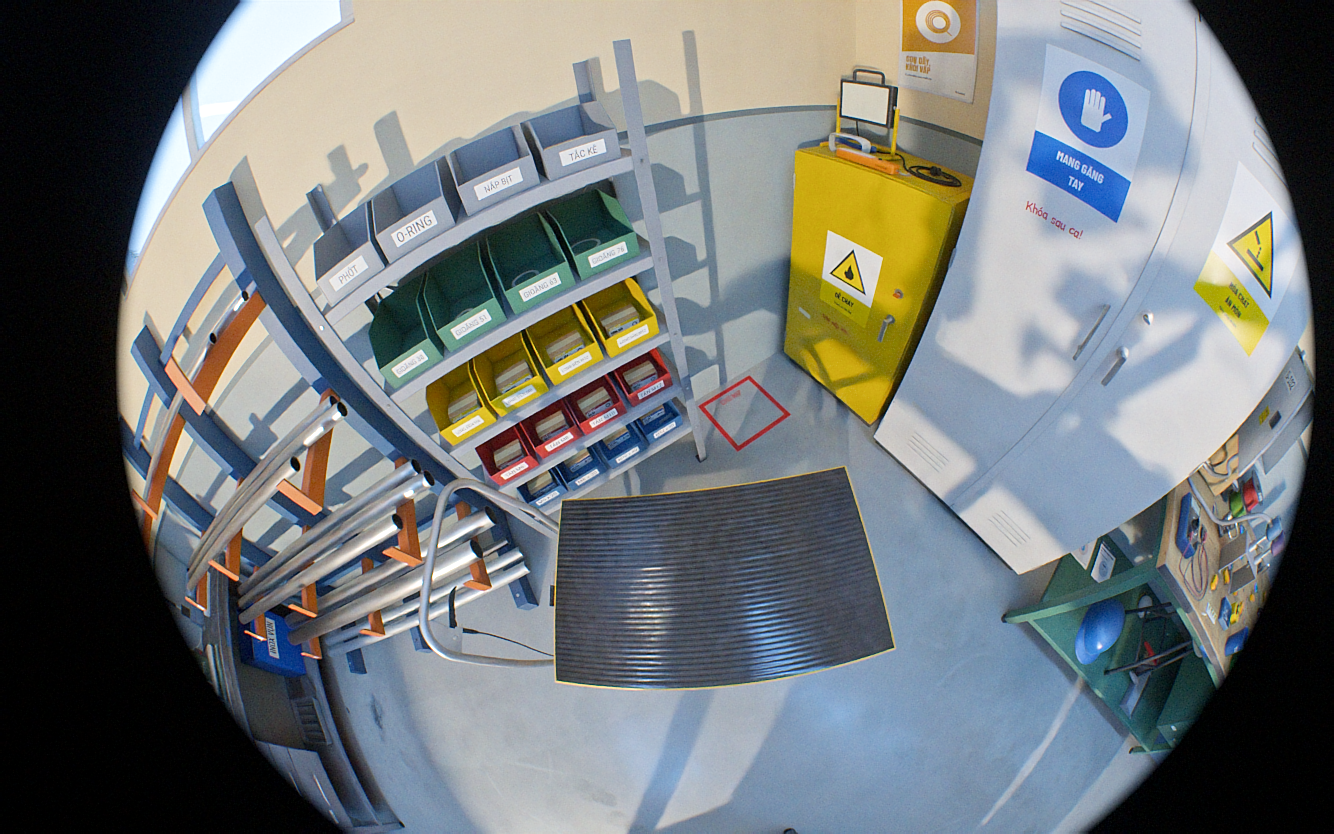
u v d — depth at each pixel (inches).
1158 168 6.96
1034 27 9.22
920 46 29.32
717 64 30.95
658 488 56.70
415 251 17.29
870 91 33.76
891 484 52.96
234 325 7.76
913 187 31.27
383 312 23.07
